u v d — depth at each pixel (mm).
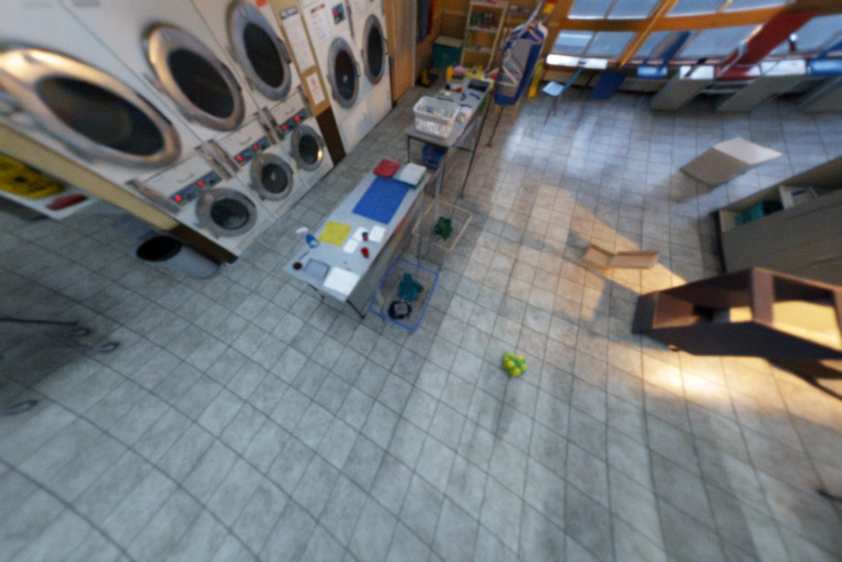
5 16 1488
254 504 1874
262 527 1820
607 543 1810
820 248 2390
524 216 3366
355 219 2221
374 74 4222
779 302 2124
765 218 2807
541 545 1784
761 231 2769
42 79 1564
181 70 2404
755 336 1887
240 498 1893
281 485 1916
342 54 3527
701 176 3654
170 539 1827
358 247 2055
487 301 2698
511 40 2746
